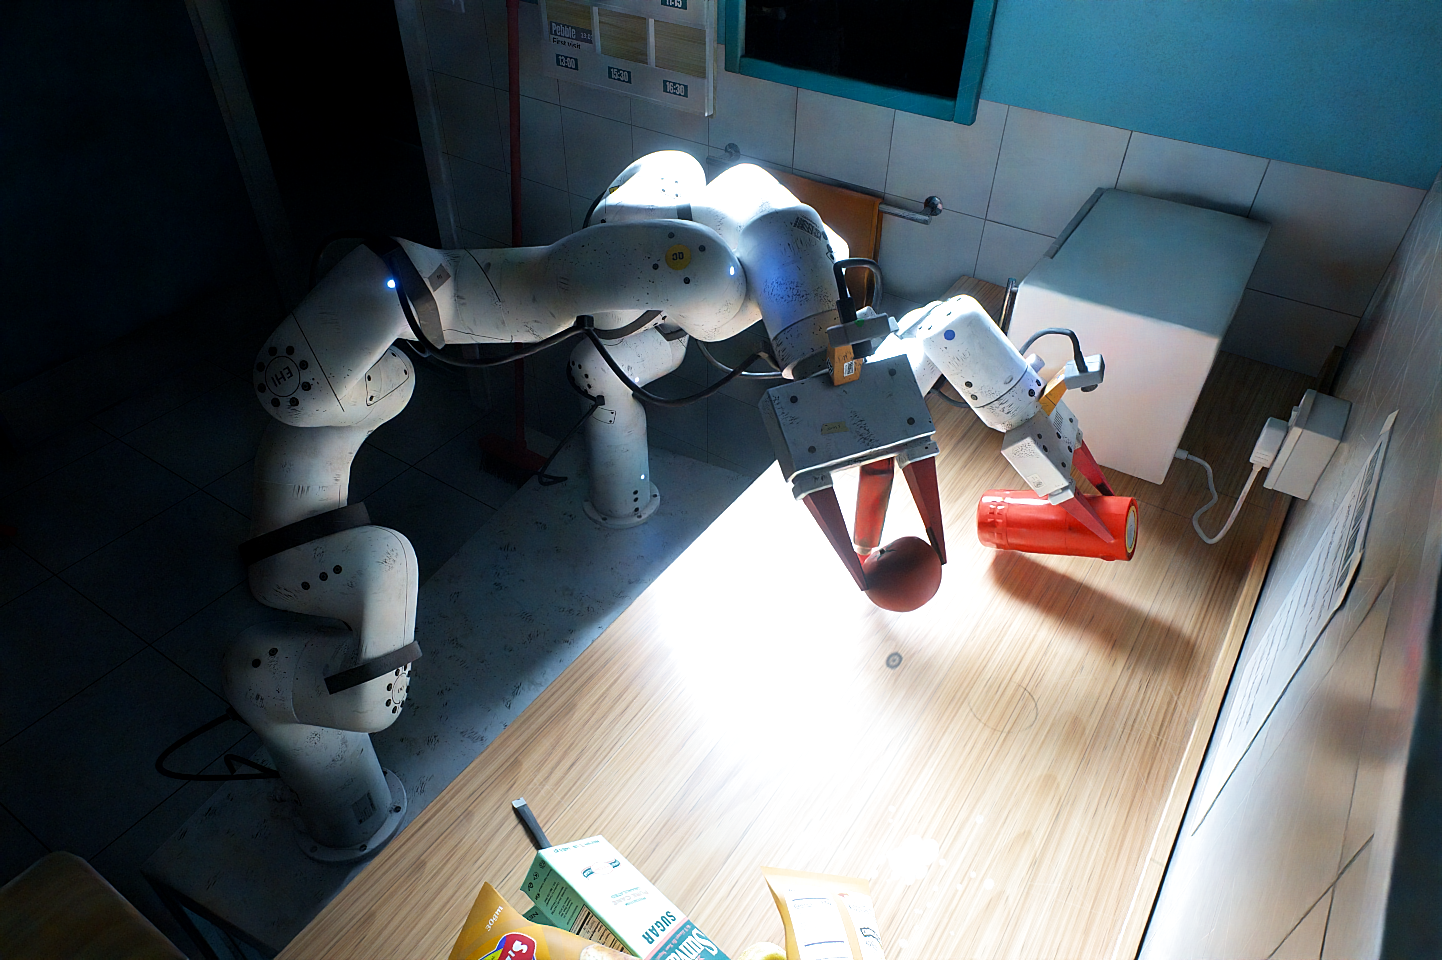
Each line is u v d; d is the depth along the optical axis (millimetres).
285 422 836
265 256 3205
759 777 971
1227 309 1200
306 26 4326
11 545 2500
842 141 1797
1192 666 1084
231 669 921
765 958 786
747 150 1926
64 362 2778
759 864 901
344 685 899
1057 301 1234
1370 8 1269
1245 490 1133
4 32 2384
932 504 780
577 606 1386
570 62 2013
